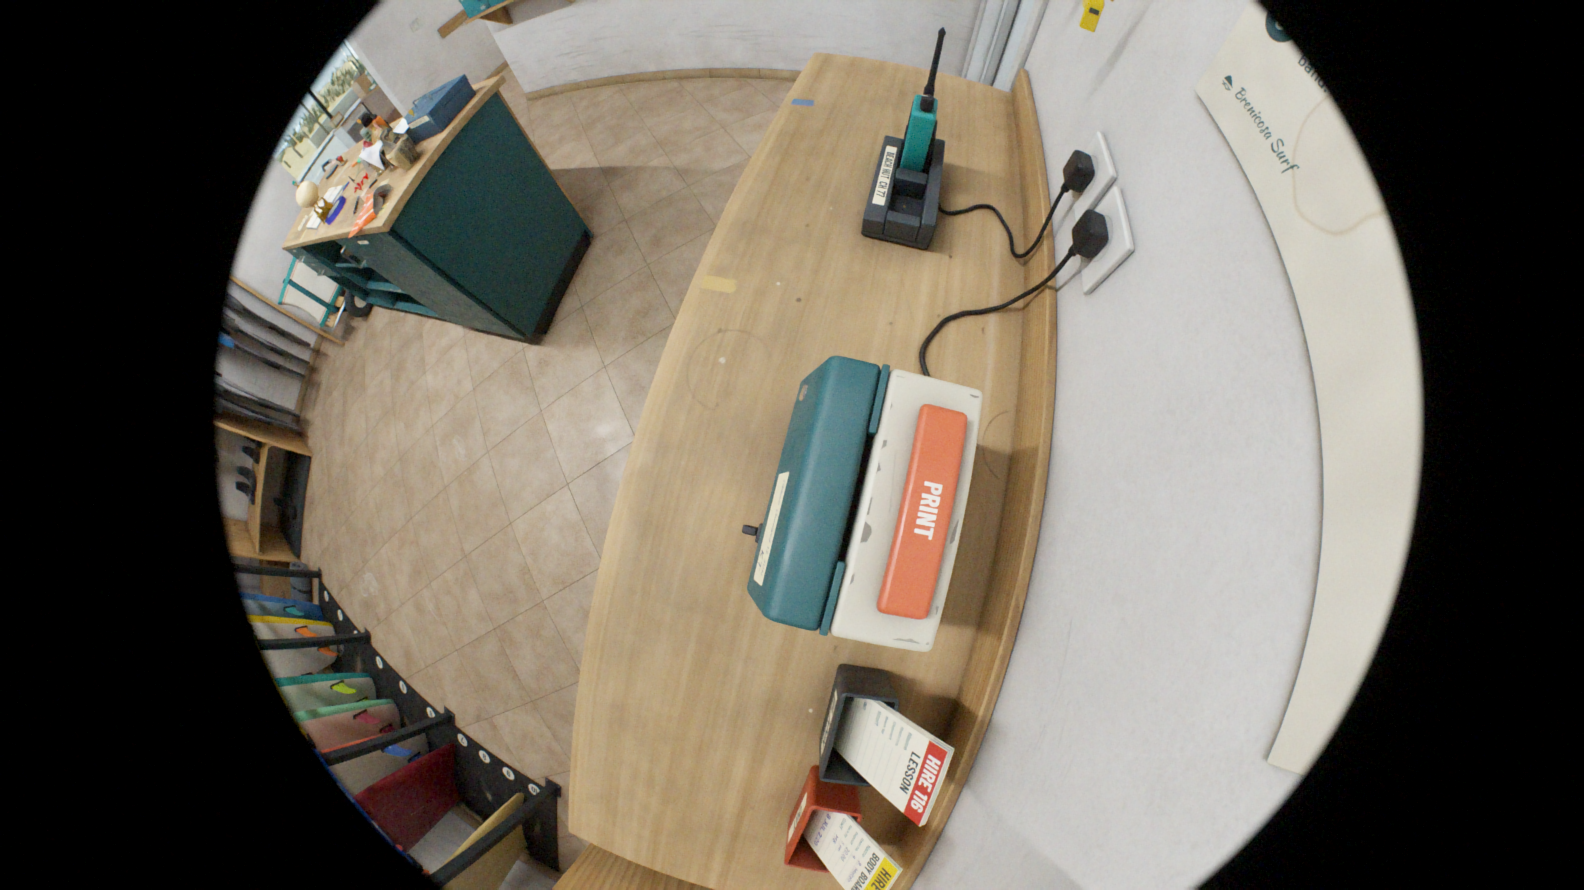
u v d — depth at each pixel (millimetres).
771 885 299
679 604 407
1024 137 546
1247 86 95
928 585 237
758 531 350
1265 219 119
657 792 341
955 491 254
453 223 833
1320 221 75
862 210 533
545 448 1361
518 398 1412
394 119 1604
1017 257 499
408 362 1471
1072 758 183
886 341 482
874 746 297
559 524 1291
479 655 1138
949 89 625
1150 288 245
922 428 263
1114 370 289
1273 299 121
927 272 507
